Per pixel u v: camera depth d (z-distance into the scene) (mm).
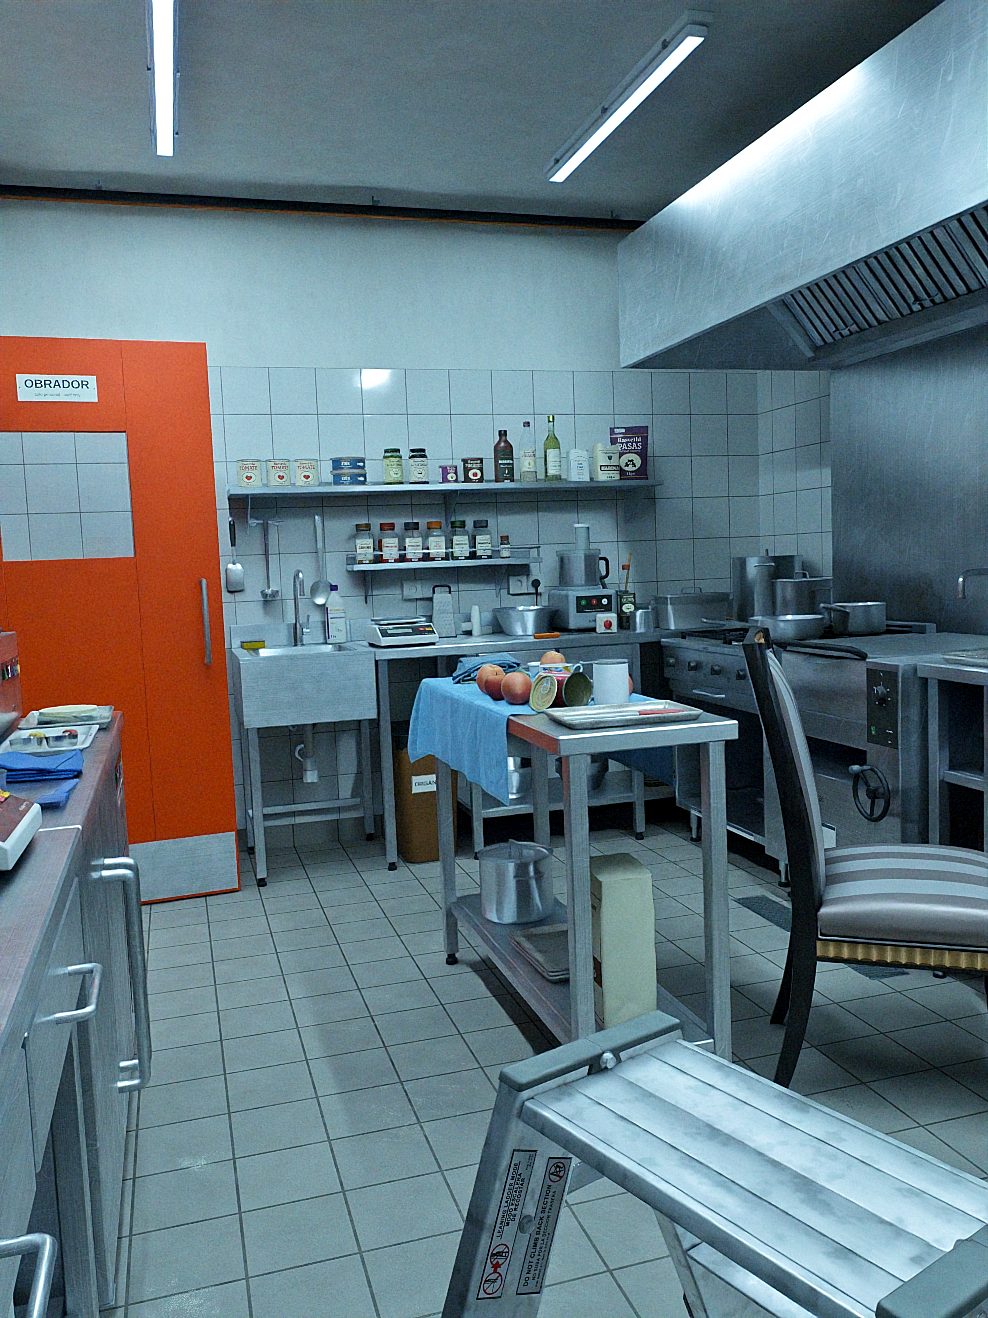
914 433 4194
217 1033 2867
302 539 4691
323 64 3349
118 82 3414
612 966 2313
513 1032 2799
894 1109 2340
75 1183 1497
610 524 5106
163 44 3053
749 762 4680
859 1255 721
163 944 3575
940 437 4055
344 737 4809
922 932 2219
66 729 2381
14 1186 816
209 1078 2614
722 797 2236
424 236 4748
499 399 4902
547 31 3198
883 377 4351
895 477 4320
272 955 3431
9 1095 825
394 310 4734
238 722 4669
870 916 2251
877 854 2547
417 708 3262
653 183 4544
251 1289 1839
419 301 4763
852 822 3310
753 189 3358
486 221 4732
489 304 4856
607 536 5106
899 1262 711
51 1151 1542
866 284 4076
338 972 3264
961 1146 2186
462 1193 2094
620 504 5113
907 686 2998
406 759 4350
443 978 3183
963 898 2239
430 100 3641
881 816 3030
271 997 3094
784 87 3653
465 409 4860
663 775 2602
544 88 3584
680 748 4577
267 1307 1793
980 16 2412
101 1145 1598
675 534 5208
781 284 3243
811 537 4917
